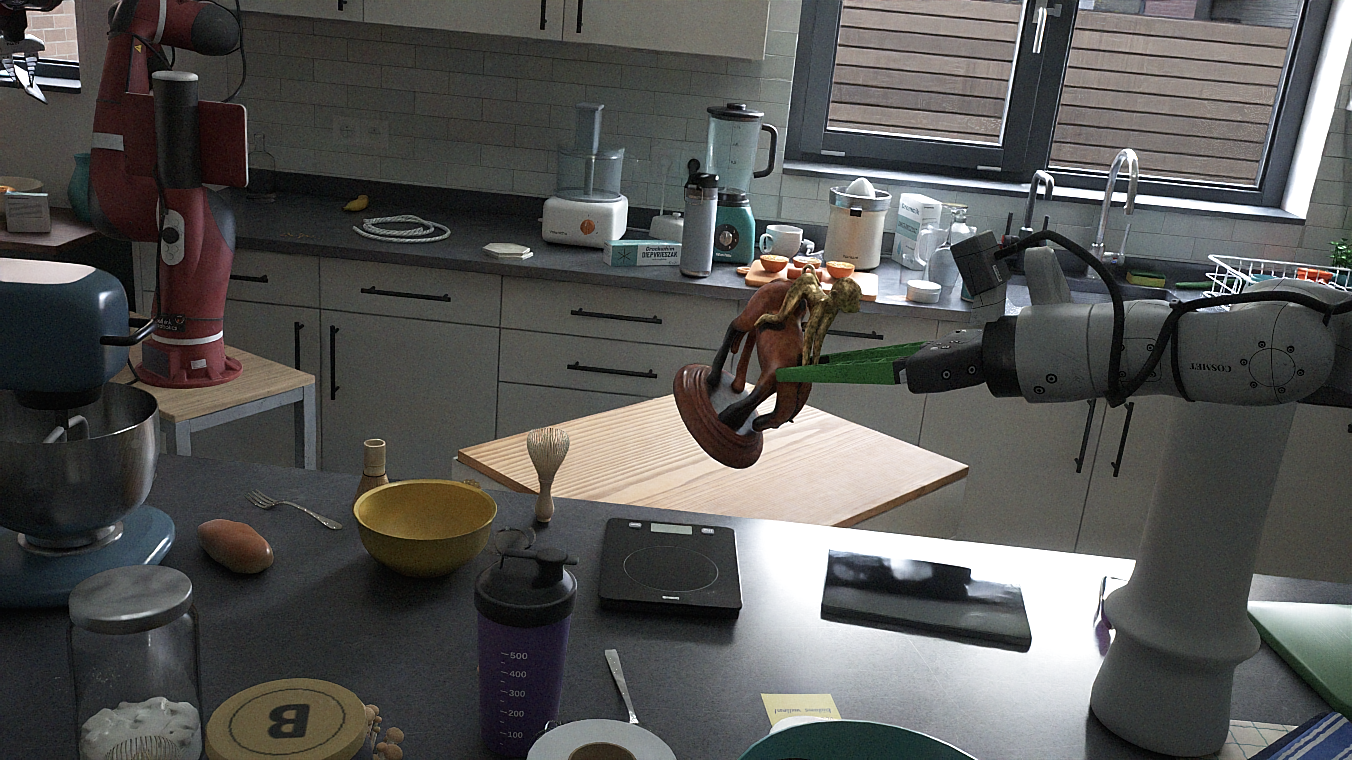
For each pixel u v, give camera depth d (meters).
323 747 0.833
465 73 3.401
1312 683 1.347
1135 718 1.198
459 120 3.443
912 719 1.220
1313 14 3.349
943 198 3.417
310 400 2.506
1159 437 2.978
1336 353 0.811
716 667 1.281
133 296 3.639
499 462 2.097
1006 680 1.308
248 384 2.417
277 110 3.471
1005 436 3.006
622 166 3.453
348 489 1.623
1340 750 1.209
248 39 3.412
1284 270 3.205
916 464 2.261
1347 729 1.245
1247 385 0.783
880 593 1.455
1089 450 3.002
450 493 1.498
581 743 0.762
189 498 1.554
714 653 1.307
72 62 3.655
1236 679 1.353
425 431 3.115
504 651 1.058
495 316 3.000
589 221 3.107
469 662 1.248
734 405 1.036
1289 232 3.379
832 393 3.002
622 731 0.778
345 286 3.003
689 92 3.375
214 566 1.392
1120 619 1.199
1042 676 1.322
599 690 1.220
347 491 1.616
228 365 2.456
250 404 2.375
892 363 0.914
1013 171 3.531
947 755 1.013
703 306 2.954
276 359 3.080
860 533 1.634
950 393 2.980
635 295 2.957
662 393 3.034
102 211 2.387
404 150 3.483
